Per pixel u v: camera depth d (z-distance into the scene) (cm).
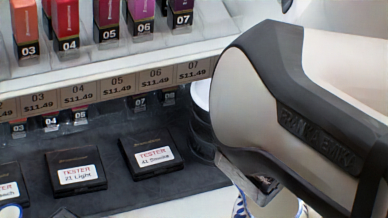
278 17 96.5
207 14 96.1
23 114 88.8
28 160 114.1
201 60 92.1
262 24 61.8
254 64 59.1
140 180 112.8
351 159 49.3
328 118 51.8
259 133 58.0
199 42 93.3
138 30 91.3
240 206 102.3
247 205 107.4
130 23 91.7
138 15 89.9
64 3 85.1
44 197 110.6
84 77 89.1
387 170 46.8
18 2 84.5
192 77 93.3
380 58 61.3
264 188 92.0
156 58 91.4
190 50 92.4
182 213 111.9
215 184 113.6
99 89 90.0
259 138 58.1
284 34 60.1
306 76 56.7
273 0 98.2
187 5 91.2
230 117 60.5
